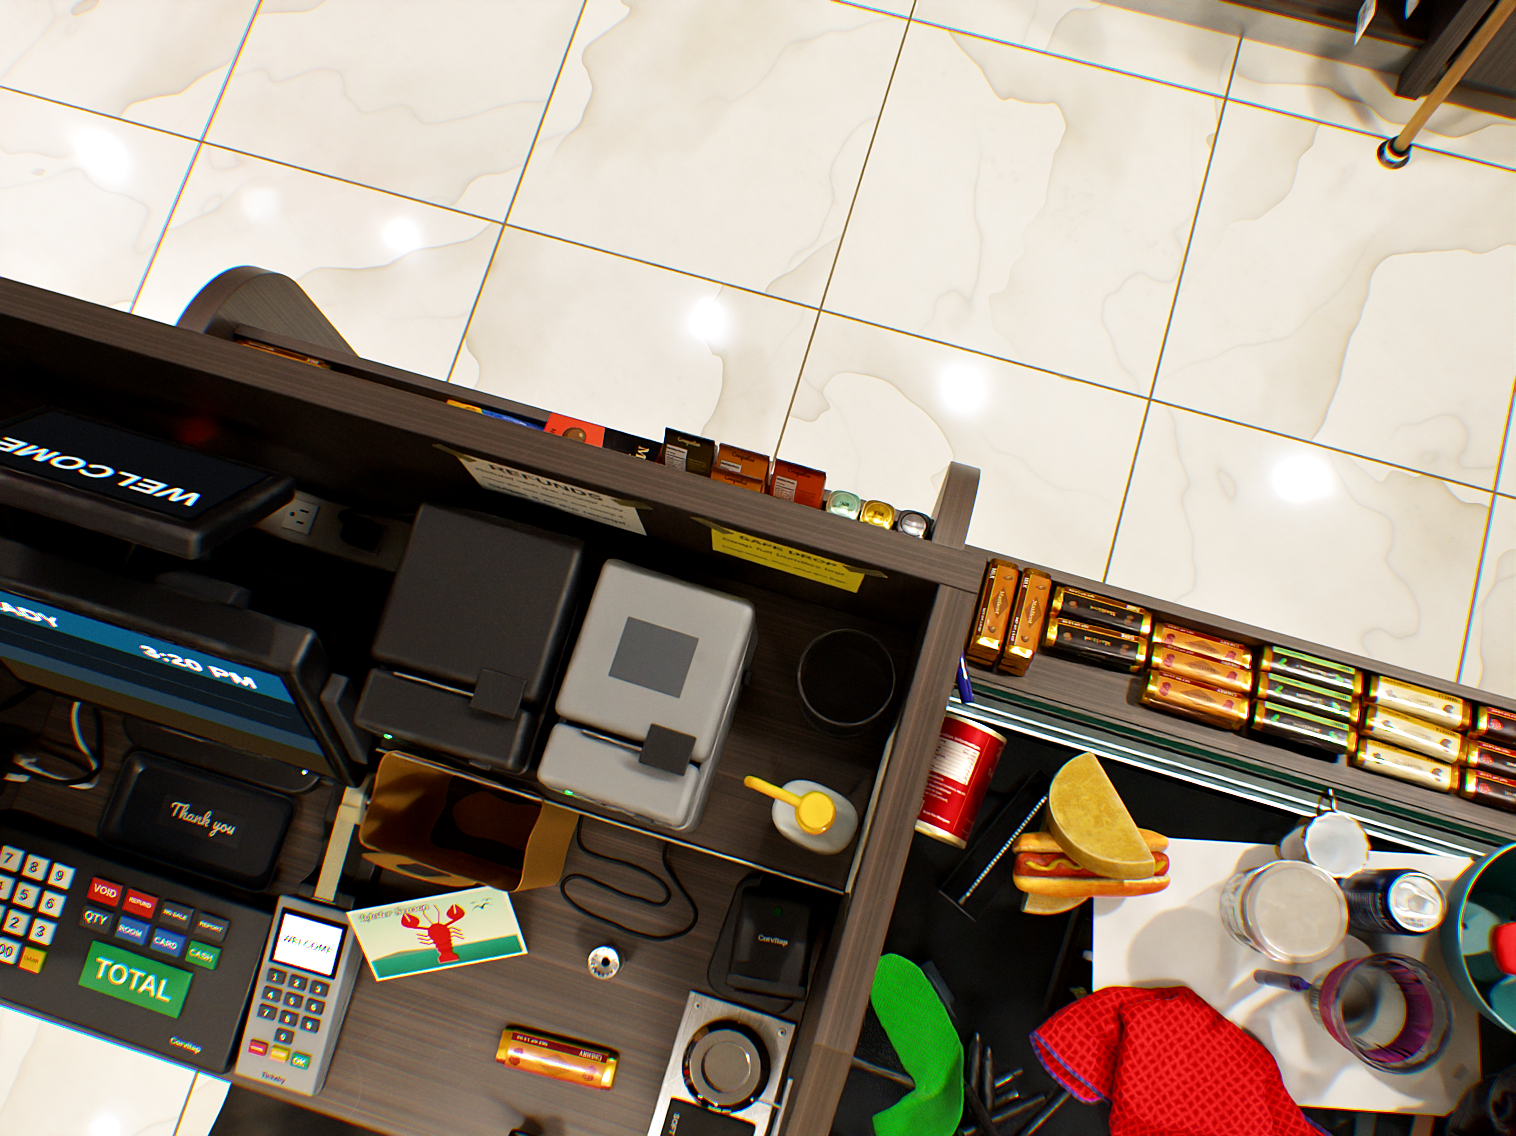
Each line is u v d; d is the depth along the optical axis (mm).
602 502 1112
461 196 2604
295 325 1733
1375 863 1369
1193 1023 1308
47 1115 2266
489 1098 1353
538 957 1380
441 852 1397
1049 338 2514
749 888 1230
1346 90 2605
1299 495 2439
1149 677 1602
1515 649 2371
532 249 2577
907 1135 1312
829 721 1131
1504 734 1592
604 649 1106
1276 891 1248
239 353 1093
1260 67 2620
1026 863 1305
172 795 1420
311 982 1334
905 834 1000
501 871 1360
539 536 1122
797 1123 996
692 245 2570
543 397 2513
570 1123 1346
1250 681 1606
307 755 1256
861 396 2499
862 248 2561
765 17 2669
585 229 2583
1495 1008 1301
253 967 1352
